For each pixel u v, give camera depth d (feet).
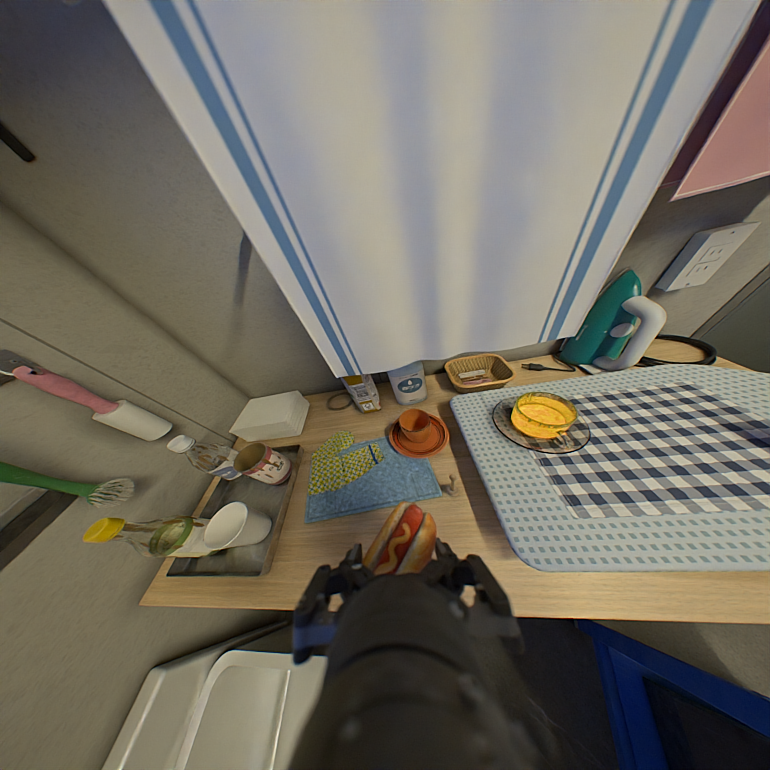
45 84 0.841
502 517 0.957
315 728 0.193
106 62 0.806
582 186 0.507
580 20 0.343
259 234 0.583
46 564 0.995
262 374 2.173
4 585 0.892
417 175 0.496
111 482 1.134
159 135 0.946
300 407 2.062
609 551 0.795
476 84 0.407
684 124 0.439
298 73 0.377
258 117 0.427
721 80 0.683
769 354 2.404
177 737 1.187
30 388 1.063
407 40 0.365
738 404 1.078
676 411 1.122
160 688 1.167
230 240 1.259
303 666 1.315
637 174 0.500
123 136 0.946
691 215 1.196
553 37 0.357
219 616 1.646
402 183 0.516
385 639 0.261
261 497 1.534
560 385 1.433
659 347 1.715
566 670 2.061
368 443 1.663
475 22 0.359
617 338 1.544
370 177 0.498
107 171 1.030
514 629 0.379
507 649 0.372
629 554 0.778
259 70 0.381
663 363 1.565
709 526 0.784
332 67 0.379
